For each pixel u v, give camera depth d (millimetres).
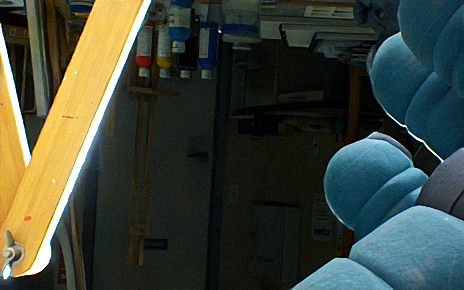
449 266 91
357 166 172
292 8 3088
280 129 7143
